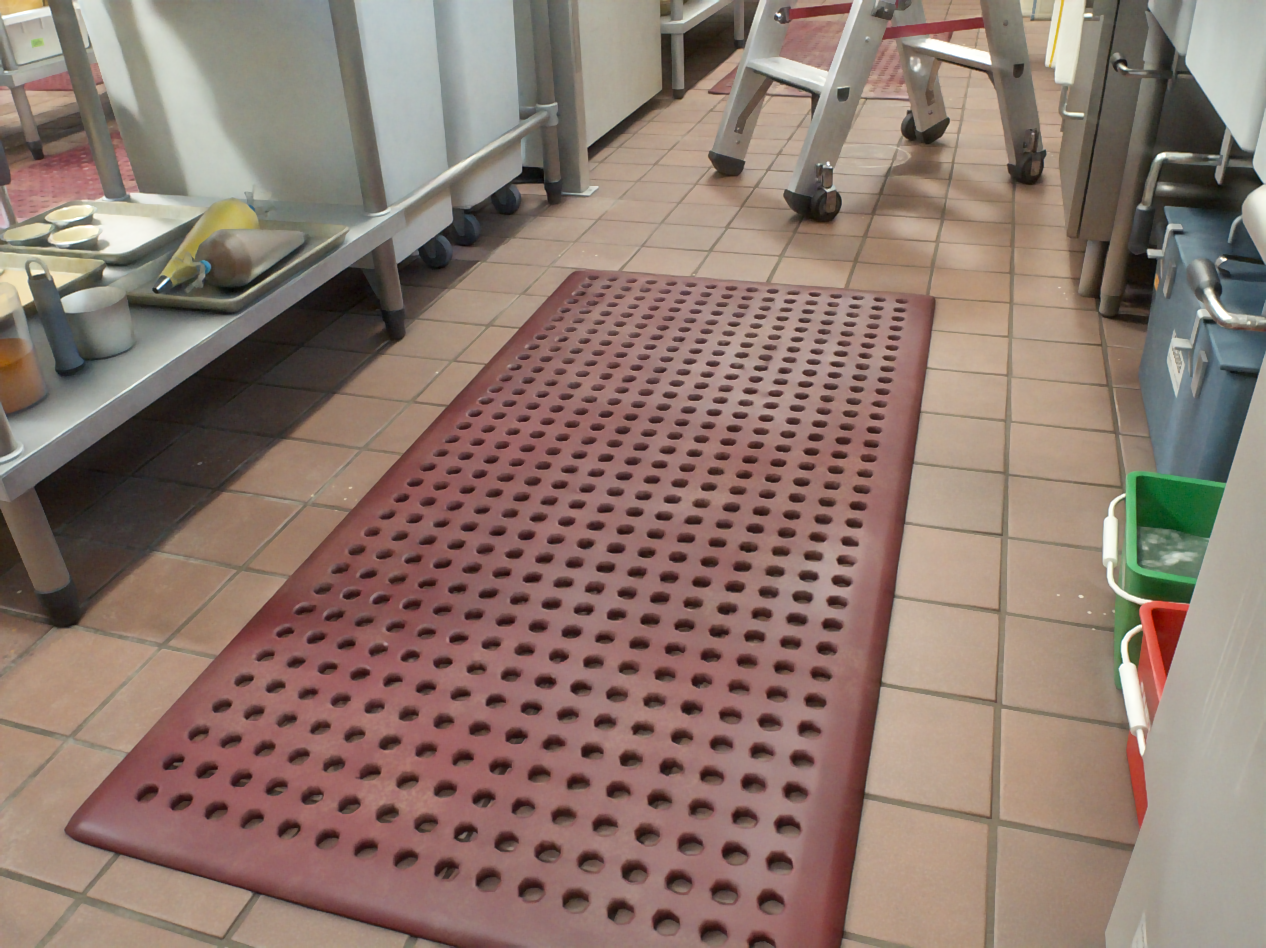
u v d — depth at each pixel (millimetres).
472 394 1747
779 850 947
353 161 1910
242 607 1303
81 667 1218
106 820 1012
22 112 3207
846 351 1817
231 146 1969
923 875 934
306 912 927
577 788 1037
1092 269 1977
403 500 1494
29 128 3235
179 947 901
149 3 1855
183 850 980
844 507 1411
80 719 1144
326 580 1322
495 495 1494
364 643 1216
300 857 964
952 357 1810
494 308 2079
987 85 3581
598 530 1390
